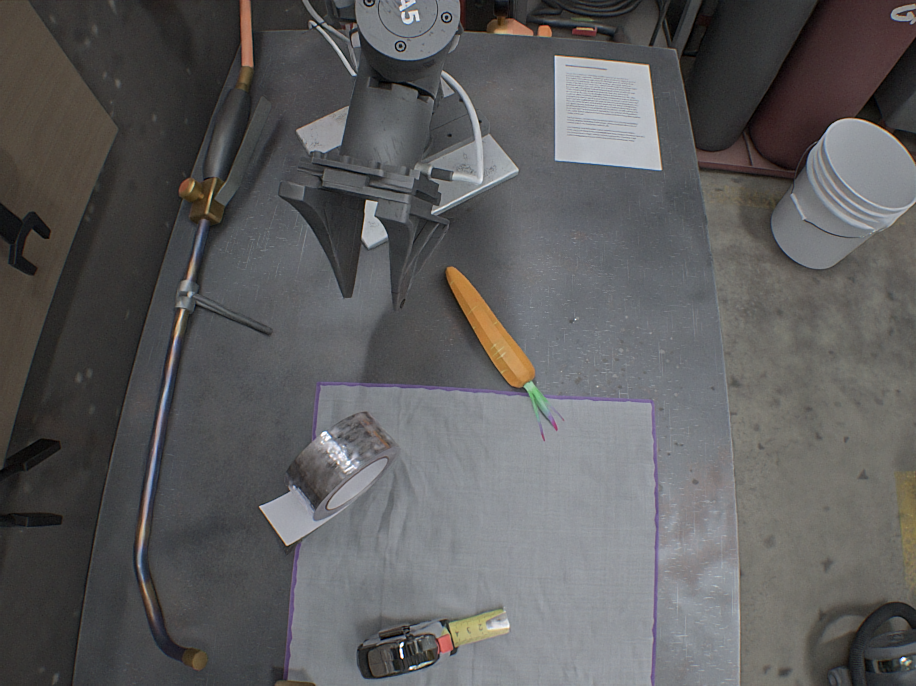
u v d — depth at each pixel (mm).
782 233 1573
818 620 1205
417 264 436
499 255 589
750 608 1226
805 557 1267
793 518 1306
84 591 461
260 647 444
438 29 289
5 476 310
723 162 1686
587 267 584
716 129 1595
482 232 600
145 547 467
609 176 630
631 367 542
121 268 519
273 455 509
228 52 702
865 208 1268
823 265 1552
